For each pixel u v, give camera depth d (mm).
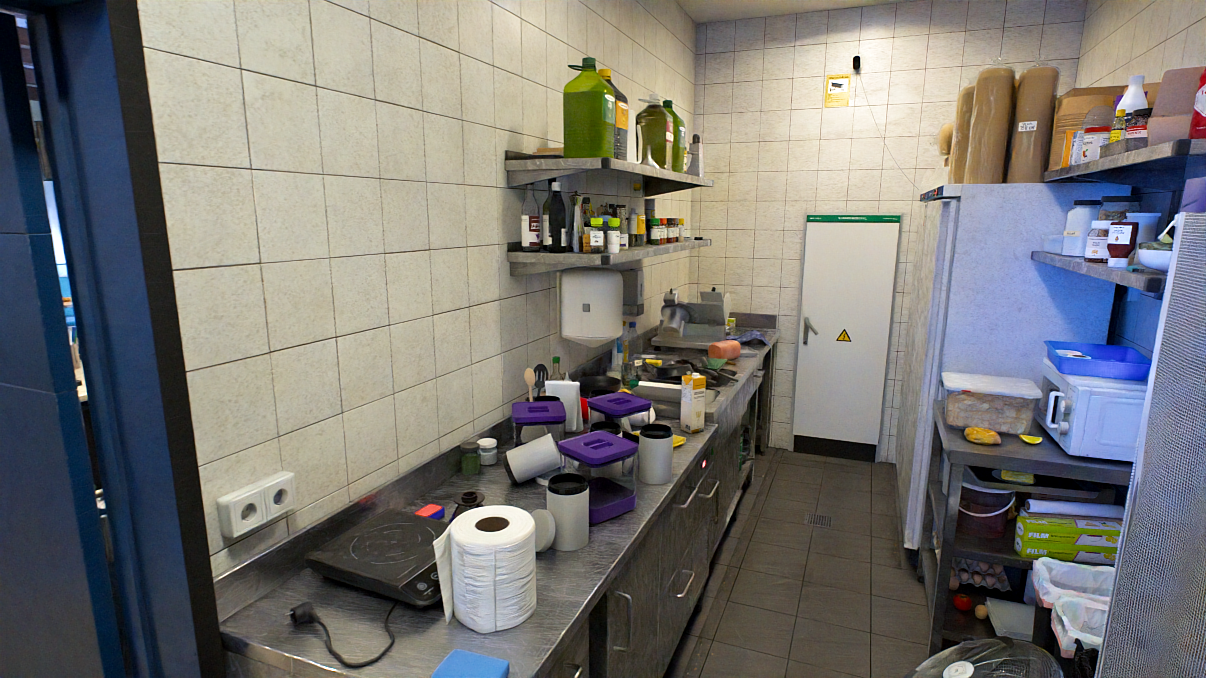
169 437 1210
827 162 4366
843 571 3183
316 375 1599
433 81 1924
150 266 1153
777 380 4768
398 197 1823
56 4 1087
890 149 4211
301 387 1559
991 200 2761
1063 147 2469
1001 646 1911
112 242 1164
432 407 2048
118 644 1383
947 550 2400
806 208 4470
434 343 2032
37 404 1269
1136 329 2650
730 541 3470
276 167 1444
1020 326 2808
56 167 1183
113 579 1630
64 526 1314
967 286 2855
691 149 3534
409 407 1943
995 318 2838
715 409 2753
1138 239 2021
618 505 1861
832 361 4538
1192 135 1571
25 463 1331
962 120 3077
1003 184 2734
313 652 1291
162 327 1181
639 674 1952
